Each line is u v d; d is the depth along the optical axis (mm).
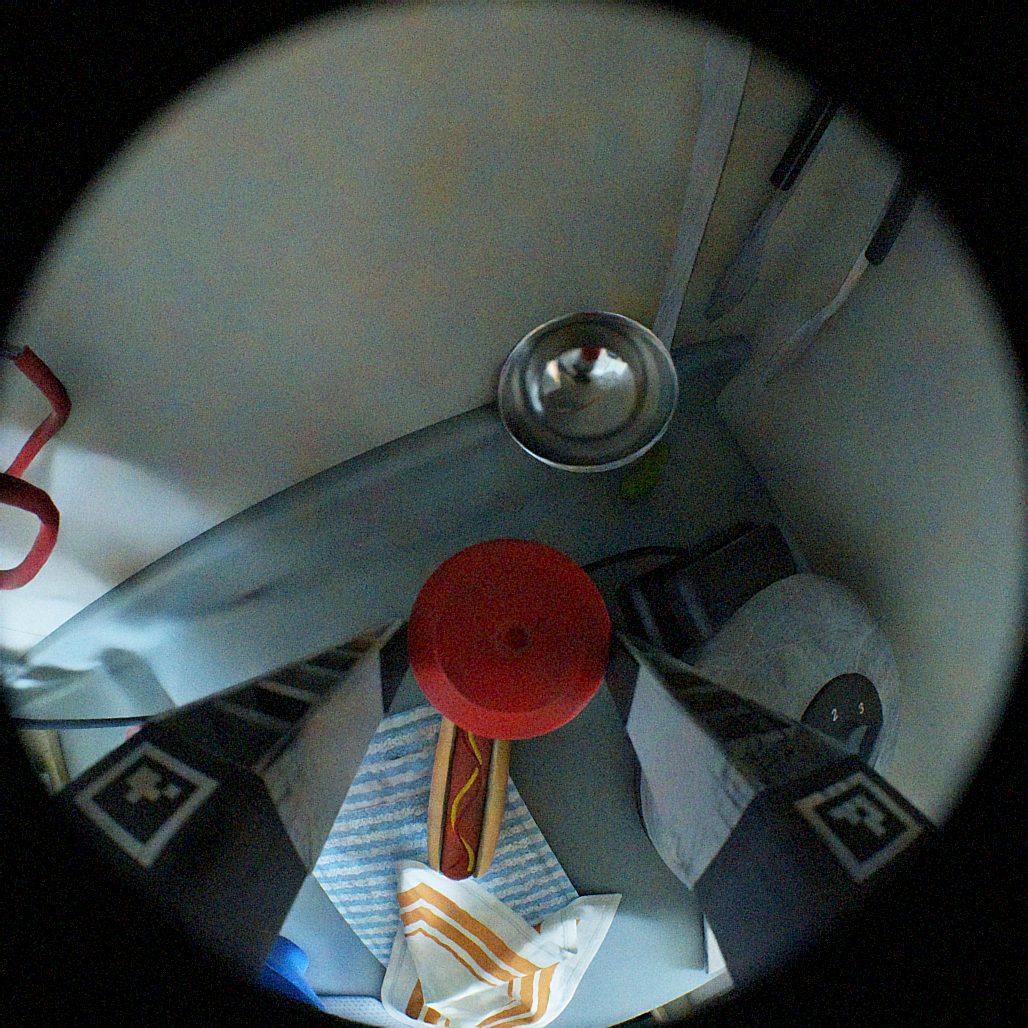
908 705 161
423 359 151
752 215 121
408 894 154
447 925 149
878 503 184
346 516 210
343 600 245
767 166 89
